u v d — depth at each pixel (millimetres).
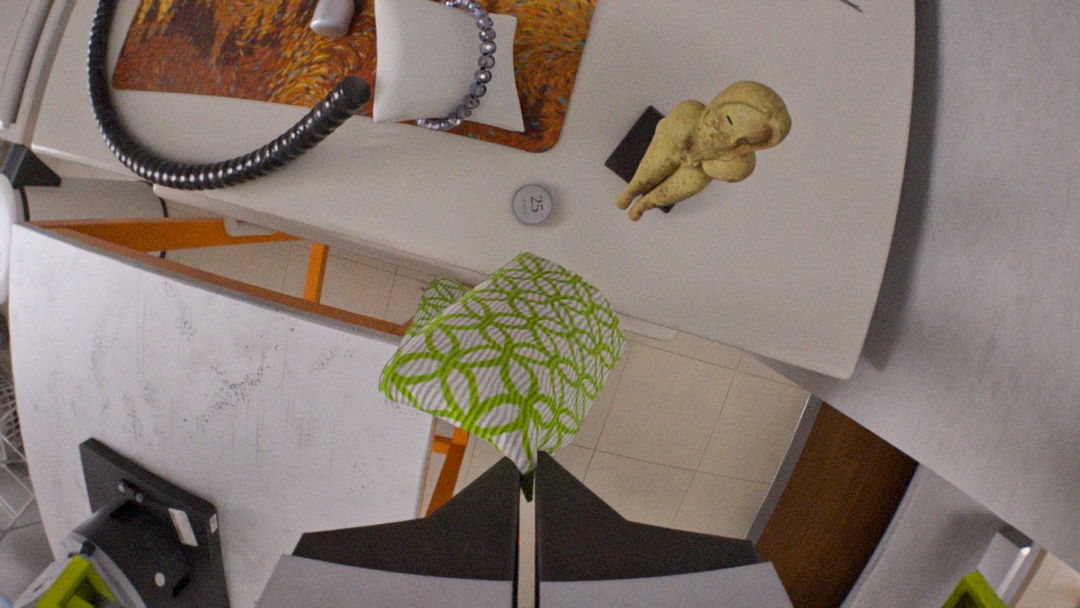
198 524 247
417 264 393
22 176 579
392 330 274
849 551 1346
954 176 252
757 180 266
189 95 252
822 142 263
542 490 100
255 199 265
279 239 753
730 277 275
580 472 1268
